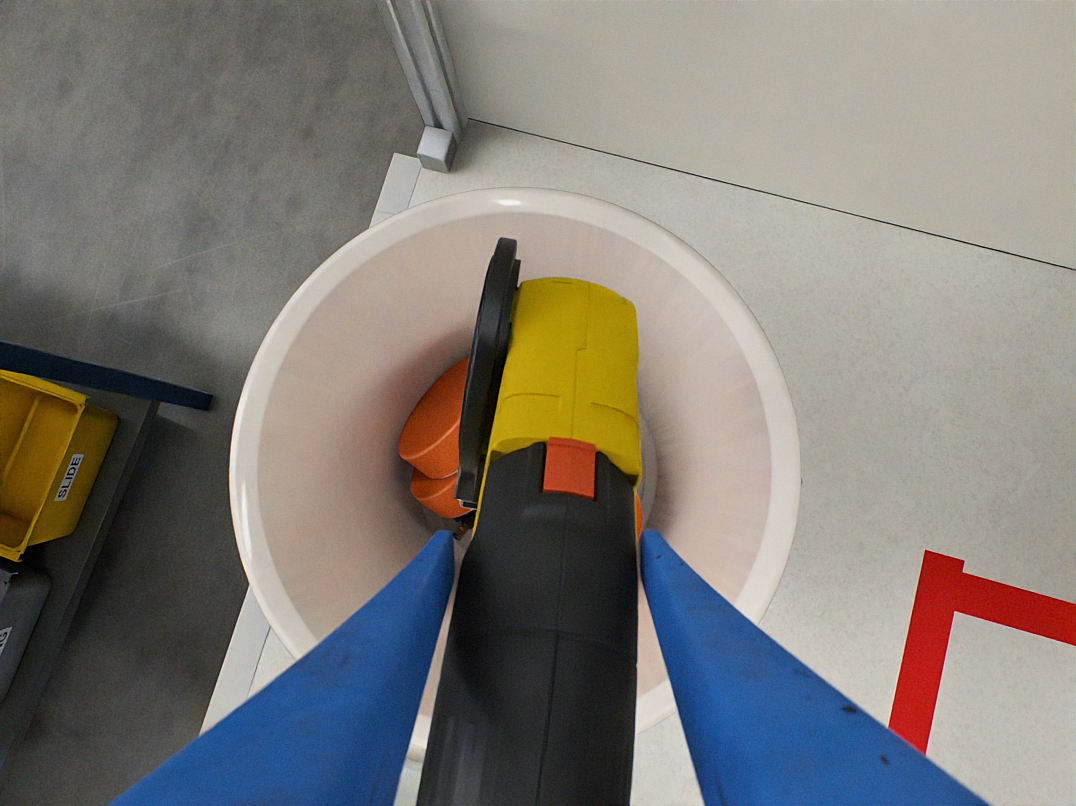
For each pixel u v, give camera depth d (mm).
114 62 1622
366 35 1600
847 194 562
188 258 1545
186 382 1505
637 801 535
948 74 401
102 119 1603
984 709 532
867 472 561
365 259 333
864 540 553
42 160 1596
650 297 376
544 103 559
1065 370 564
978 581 545
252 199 1557
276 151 1571
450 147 595
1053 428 558
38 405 1301
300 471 366
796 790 63
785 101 468
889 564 550
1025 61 375
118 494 1288
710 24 416
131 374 1218
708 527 392
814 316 580
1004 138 441
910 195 537
